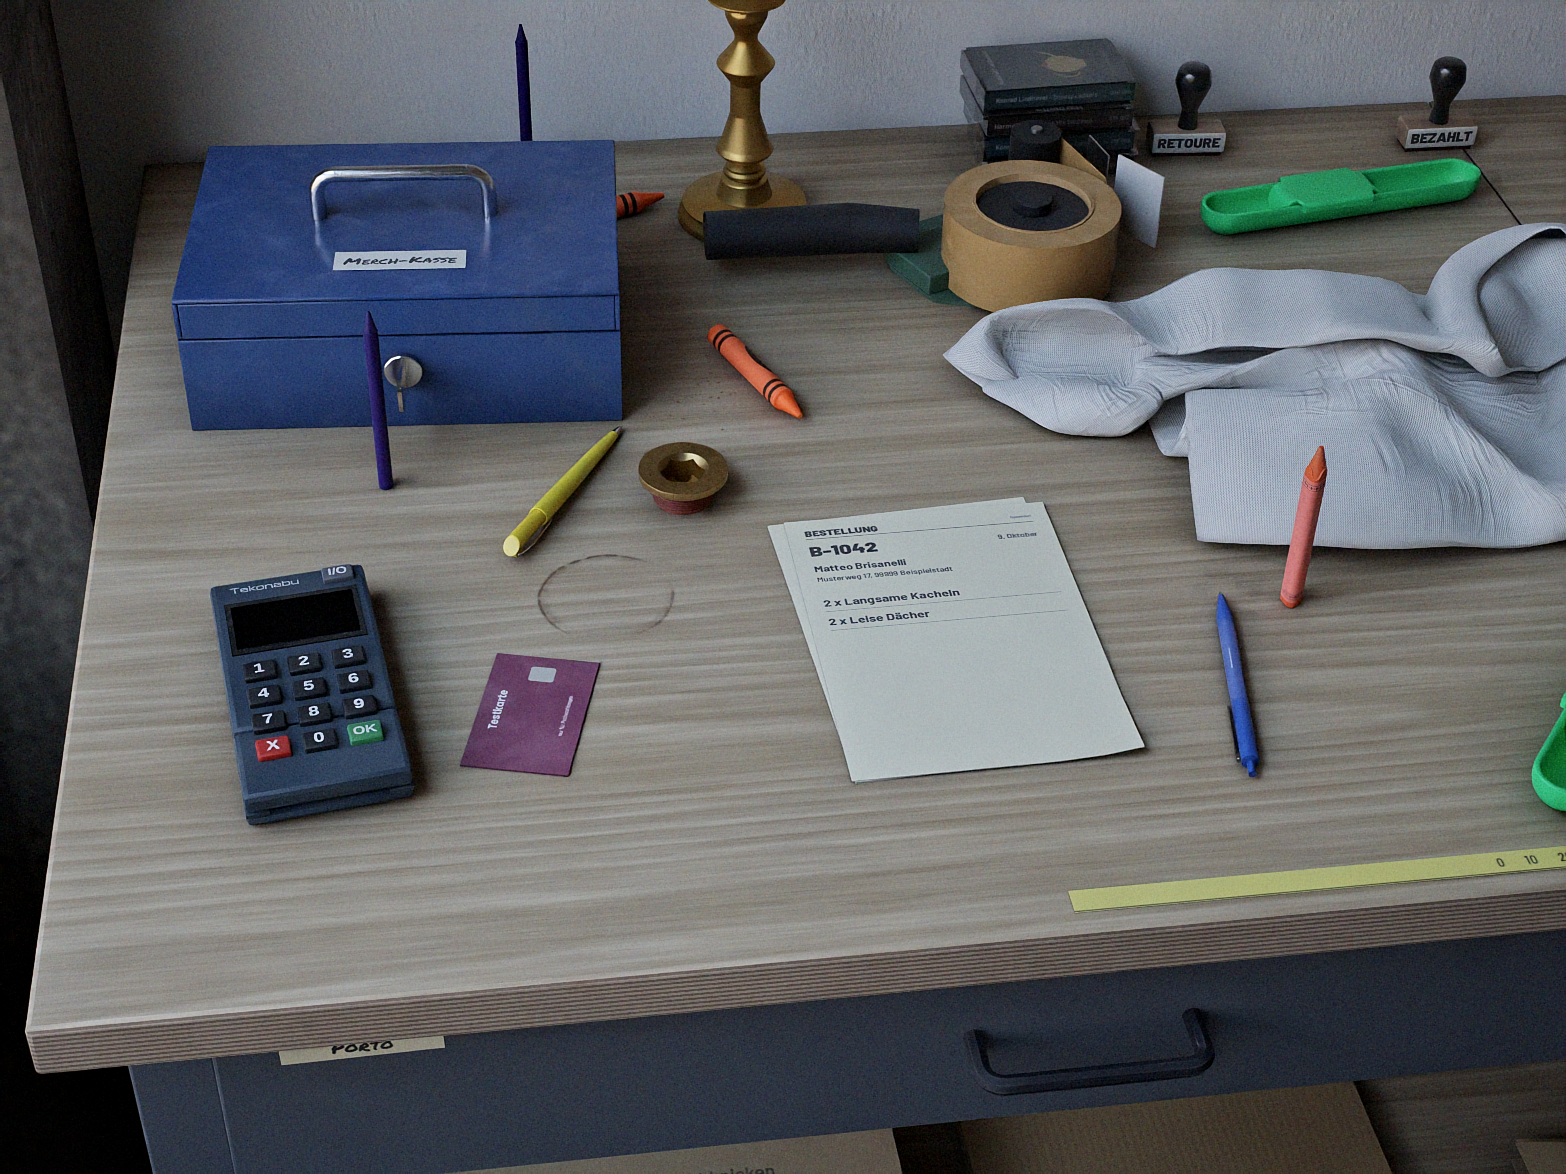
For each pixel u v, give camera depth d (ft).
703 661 4.026
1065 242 4.792
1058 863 3.669
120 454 4.456
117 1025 3.385
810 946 3.523
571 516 4.335
